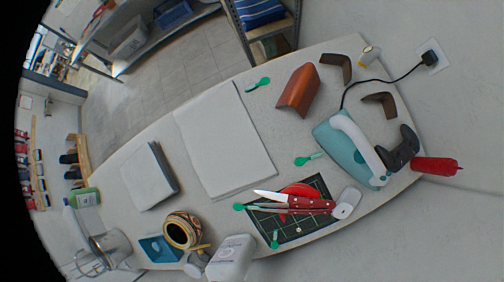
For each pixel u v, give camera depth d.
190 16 1.298
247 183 0.444
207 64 1.440
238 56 1.446
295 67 0.485
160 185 0.401
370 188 0.425
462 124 0.274
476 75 0.182
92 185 0.436
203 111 0.459
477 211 0.187
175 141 0.462
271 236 0.432
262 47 1.187
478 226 0.149
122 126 1.381
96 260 0.453
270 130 0.466
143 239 0.392
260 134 0.465
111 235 0.342
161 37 1.277
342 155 0.392
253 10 0.844
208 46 1.463
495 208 0.136
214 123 0.462
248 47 0.968
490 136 0.185
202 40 1.473
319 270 0.353
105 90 1.437
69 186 0.810
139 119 1.388
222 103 0.463
